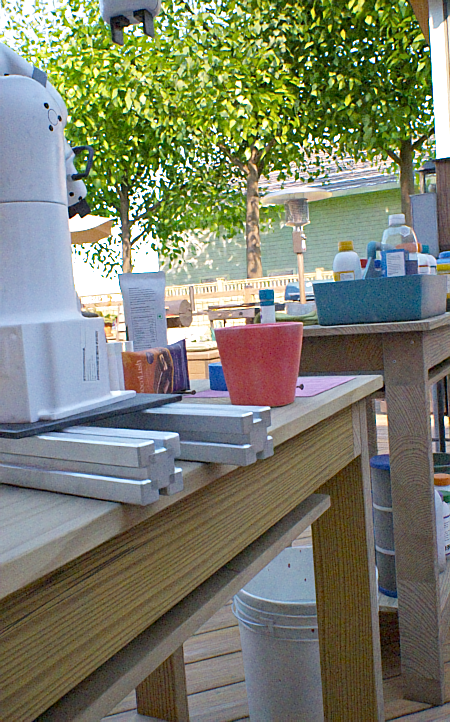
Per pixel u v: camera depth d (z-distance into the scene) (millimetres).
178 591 548
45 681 411
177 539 549
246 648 1384
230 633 1968
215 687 1698
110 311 17072
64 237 589
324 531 1060
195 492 577
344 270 1611
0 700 380
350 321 1556
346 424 957
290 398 825
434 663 1540
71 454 475
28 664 399
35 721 495
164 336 1122
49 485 494
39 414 529
